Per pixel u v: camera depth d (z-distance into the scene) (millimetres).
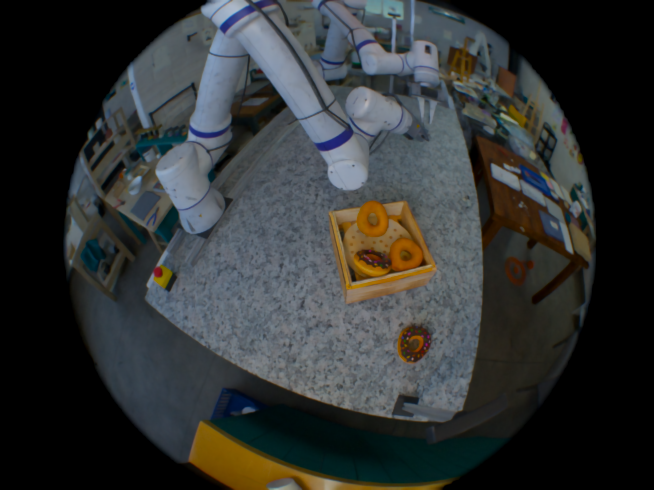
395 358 547
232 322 614
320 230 782
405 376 515
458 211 813
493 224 994
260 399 1146
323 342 583
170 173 543
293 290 668
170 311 623
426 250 603
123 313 1398
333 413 1100
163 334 1344
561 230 789
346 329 600
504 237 1726
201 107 537
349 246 677
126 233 1944
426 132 633
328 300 649
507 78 2620
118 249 1553
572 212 889
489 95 1941
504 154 1170
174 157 564
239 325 609
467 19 2235
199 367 1235
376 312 623
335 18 612
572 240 756
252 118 1703
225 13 201
